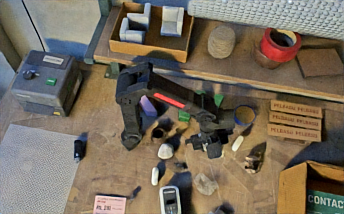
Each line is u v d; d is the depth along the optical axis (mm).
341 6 554
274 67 913
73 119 1223
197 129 1217
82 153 1152
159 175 1119
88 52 959
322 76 912
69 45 1312
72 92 1223
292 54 857
